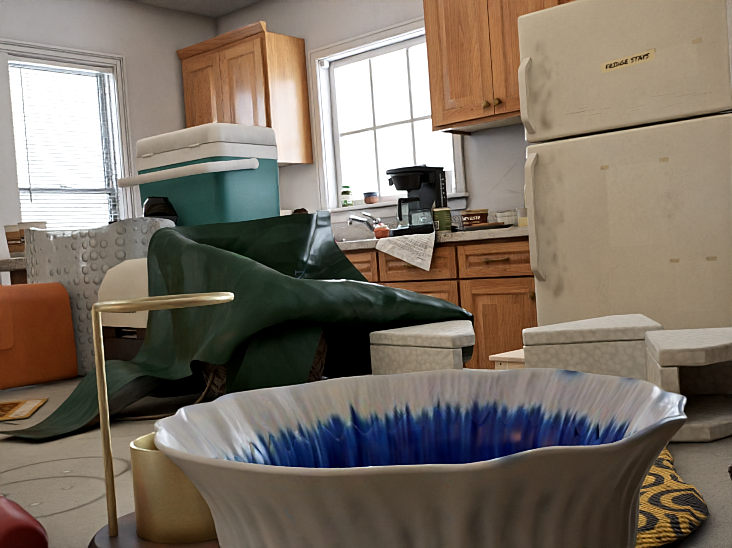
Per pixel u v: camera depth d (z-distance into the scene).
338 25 4.773
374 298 0.605
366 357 0.676
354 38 4.671
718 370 0.473
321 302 0.575
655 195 2.824
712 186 2.698
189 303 0.274
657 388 0.203
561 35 3.012
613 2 2.875
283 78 4.822
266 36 4.737
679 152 2.761
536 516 0.154
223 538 0.180
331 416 0.247
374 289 0.612
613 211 2.927
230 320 0.559
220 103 5.000
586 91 2.963
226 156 2.121
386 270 3.864
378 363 0.602
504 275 3.442
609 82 2.904
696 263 2.749
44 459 0.474
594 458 0.148
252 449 0.224
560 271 3.079
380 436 0.247
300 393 0.249
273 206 2.247
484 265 3.512
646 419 0.197
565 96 3.018
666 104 2.778
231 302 0.572
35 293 0.797
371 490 0.144
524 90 3.064
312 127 4.965
